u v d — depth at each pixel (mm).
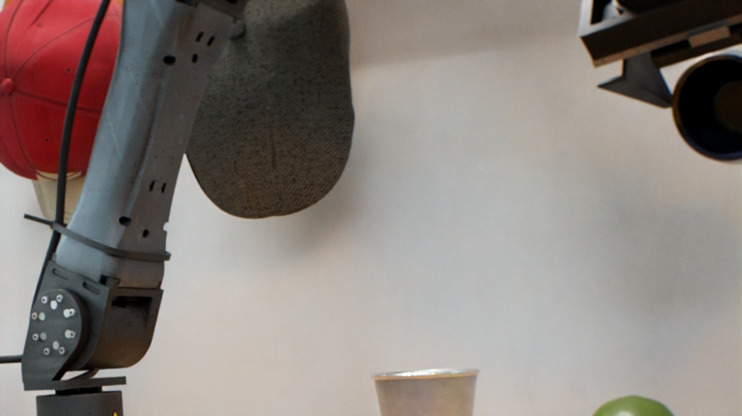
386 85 800
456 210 779
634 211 700
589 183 717
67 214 955
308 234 852
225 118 767
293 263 862
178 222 922
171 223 926
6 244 1037
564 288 736
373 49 803
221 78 761
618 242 709
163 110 590
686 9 431
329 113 738
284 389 877
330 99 735
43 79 827
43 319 639
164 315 938
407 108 792
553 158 731
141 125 591
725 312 669
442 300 792
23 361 654
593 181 715
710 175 665
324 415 858
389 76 798
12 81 837
